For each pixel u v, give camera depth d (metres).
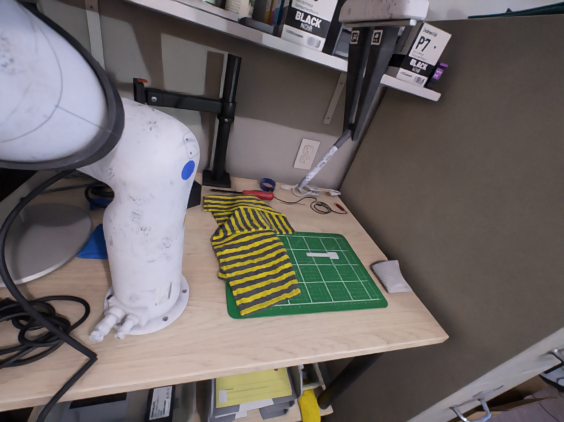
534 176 0.420
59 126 0.135
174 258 0.324
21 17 0.114
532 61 0.437
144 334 0.353
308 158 0.877
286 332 0.414
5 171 0.357
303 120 0.795
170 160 0.226
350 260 0.618
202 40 0.610
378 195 0.770
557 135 0.398
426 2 0.245
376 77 0.304
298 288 0.477
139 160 0.214
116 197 0.242
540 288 0.401
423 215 0.614
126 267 0.293
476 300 0.487
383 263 0.609
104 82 0.152
